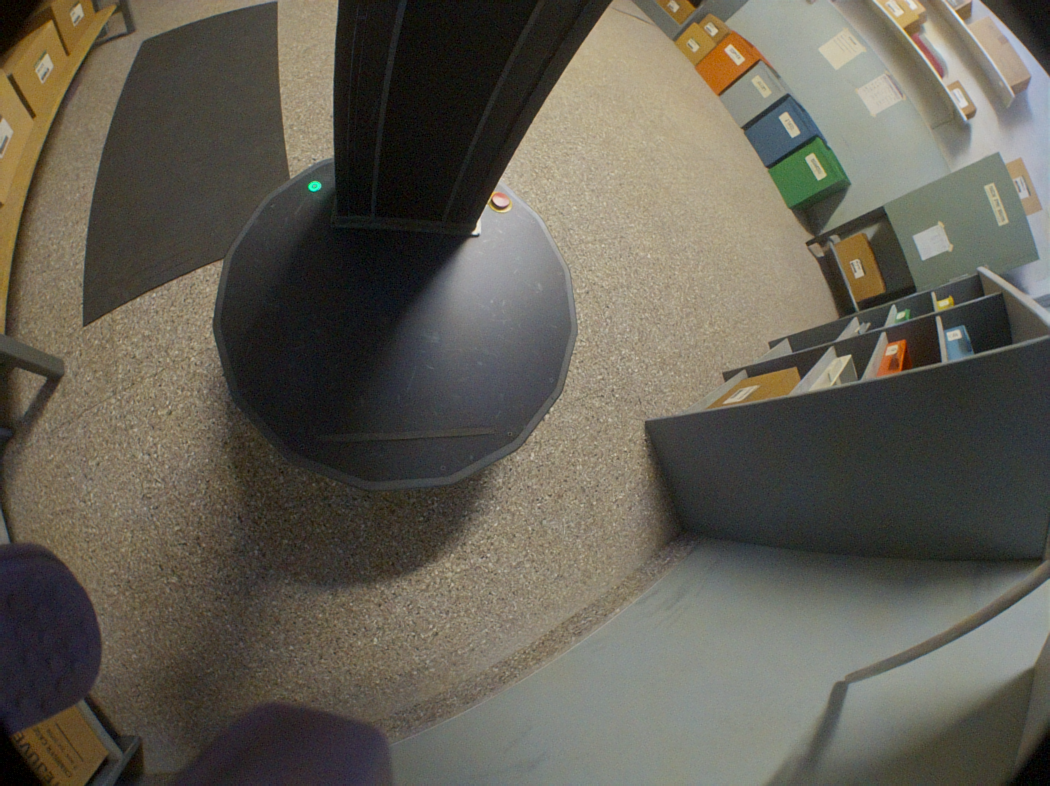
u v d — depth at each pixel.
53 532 0.294
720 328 1.176
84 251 0.402
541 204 0.943
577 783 0.325
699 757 0.296
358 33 0.194
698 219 1.261
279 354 0.414
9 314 0.256
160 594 0.417
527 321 0.571
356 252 0.477
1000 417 0.212
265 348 0.406
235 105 0.604
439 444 0.485
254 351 0.399
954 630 0.140
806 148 1.509
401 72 0.247
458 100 0.296
